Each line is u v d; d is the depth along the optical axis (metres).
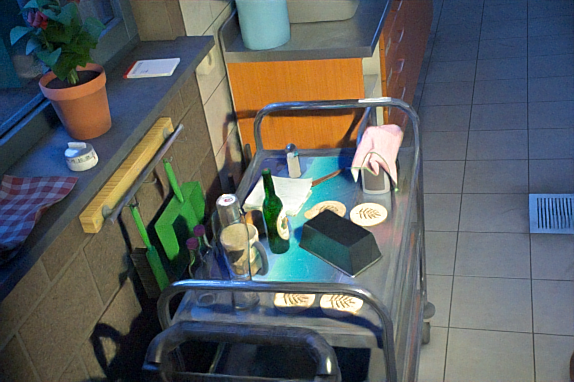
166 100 2.015
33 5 1.719
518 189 3.342
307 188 2.025
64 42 1.692
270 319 1.620
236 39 2.782
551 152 3.556
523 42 4.641
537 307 2.705
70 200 1.599
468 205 3.295
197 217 2.323
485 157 3.607
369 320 1.573
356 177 1.974
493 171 3.494
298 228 1.892
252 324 1.453
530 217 3.157
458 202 3.325
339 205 1.944
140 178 1.990
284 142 2.853
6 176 1.654
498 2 5.255
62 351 1.792
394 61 3.253
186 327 1.477
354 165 1.899
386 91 3.063
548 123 3.784
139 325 2.164
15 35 1.687
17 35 1.687
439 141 3.801
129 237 2.090
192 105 2.494
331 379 1.363
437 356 2.571
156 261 1.994
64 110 1.782
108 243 1.981
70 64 1.739
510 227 3.120
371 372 1.817
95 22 1.738
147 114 1.913
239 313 1.652
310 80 2.673
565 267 2.864
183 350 2.477
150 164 2.047
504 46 4.638
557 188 3.304
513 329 2.630
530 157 3.548
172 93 2.050
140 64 2.182
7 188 1.623
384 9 2.815
